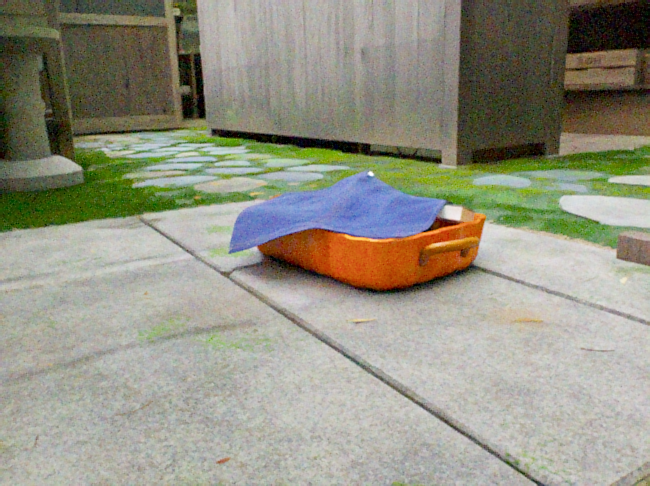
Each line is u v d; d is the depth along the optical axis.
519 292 0.742
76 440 0.449
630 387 0.501
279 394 0.509
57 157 1.766
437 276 0.793
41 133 1.731
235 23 3.169
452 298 0.729
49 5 1.937
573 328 0.627
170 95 4.677
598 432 0.438
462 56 1.793
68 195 1.529
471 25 1.786
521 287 0.761
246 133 3.837
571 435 0.435
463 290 0.756
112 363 0.579
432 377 0.530
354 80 2.286
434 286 0.775
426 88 1.937
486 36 1.834
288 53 2.711
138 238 1.096
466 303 0.710
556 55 2.007
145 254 0.981
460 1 1.749
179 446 0.437
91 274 0.878
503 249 0.942
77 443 0.445
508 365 0.548
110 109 4.442
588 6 2.990
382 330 0.637
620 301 0.700
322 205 0.907
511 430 0.444
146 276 0.859
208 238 1.078
